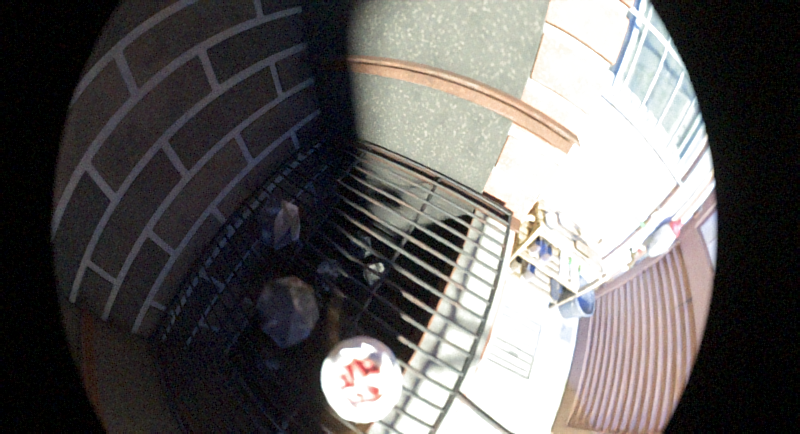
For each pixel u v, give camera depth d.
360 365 0.126
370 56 0.216
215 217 0.246
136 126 0.080
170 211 0.164
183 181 0.174
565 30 0.079
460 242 0.335
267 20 0.166
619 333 0.458
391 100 0.259
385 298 0.438
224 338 0.328
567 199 0.726
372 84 0.254
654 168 0.245
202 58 0.122
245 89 0.203
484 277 0.251
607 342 0.519
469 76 0.174
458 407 0.167
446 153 0.271
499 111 0.178
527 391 0.729
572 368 0.702
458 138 0.241
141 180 0.109
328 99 0.323
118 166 0.071
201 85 0.140
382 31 0.183
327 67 0.263
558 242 0.683
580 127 0.133
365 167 0.410
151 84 0.077
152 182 0.126
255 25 0.157
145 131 0.094
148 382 0.084
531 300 1.023
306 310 0.157
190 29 0.084
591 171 0.546
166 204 0.157
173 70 0.096
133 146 0.084
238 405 0.235
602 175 0.506
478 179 0.266
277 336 0.143
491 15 0.110
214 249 0.260
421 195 0.369
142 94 0.072
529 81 0.149
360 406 0.112
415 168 0.315
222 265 0.286
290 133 0.326
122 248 0.094
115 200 0.076
